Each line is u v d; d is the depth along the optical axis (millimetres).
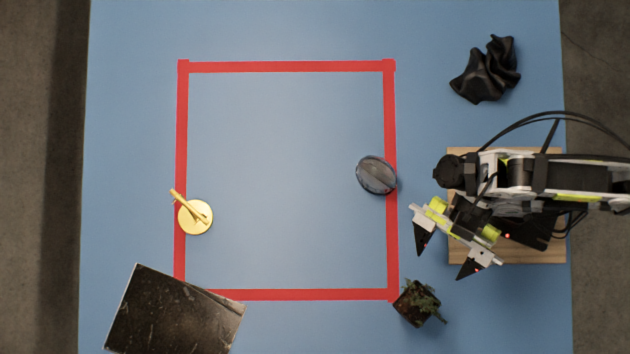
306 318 2485
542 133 2560
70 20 3489
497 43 2569
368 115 2570
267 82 2587
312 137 2562
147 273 2501
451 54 2596
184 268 2508
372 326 2481
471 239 2241
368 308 2489
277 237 2520
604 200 2262
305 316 2486
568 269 2501
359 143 2558
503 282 2497
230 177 2546
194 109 2576
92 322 2486
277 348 2473
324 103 2576
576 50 3459
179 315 2483
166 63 2597
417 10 2617
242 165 2551
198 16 2618
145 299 2491
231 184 2543
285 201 2535
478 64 2537
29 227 3367
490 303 2488
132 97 2583
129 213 2532
